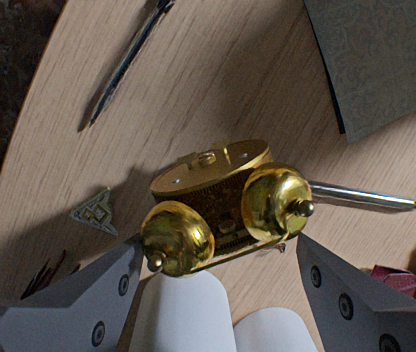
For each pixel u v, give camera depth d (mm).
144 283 208
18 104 863
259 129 184
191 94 177
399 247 214
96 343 81
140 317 169
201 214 121
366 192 191
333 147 190
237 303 217
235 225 111
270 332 193
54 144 180
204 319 155
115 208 192
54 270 170
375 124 182
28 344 53
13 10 788
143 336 146
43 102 172
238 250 124
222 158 148
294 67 176
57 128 177
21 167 182
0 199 187
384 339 59
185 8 164
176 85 175
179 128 182
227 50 171
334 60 166
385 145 192
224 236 123
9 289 205
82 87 172
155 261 101
